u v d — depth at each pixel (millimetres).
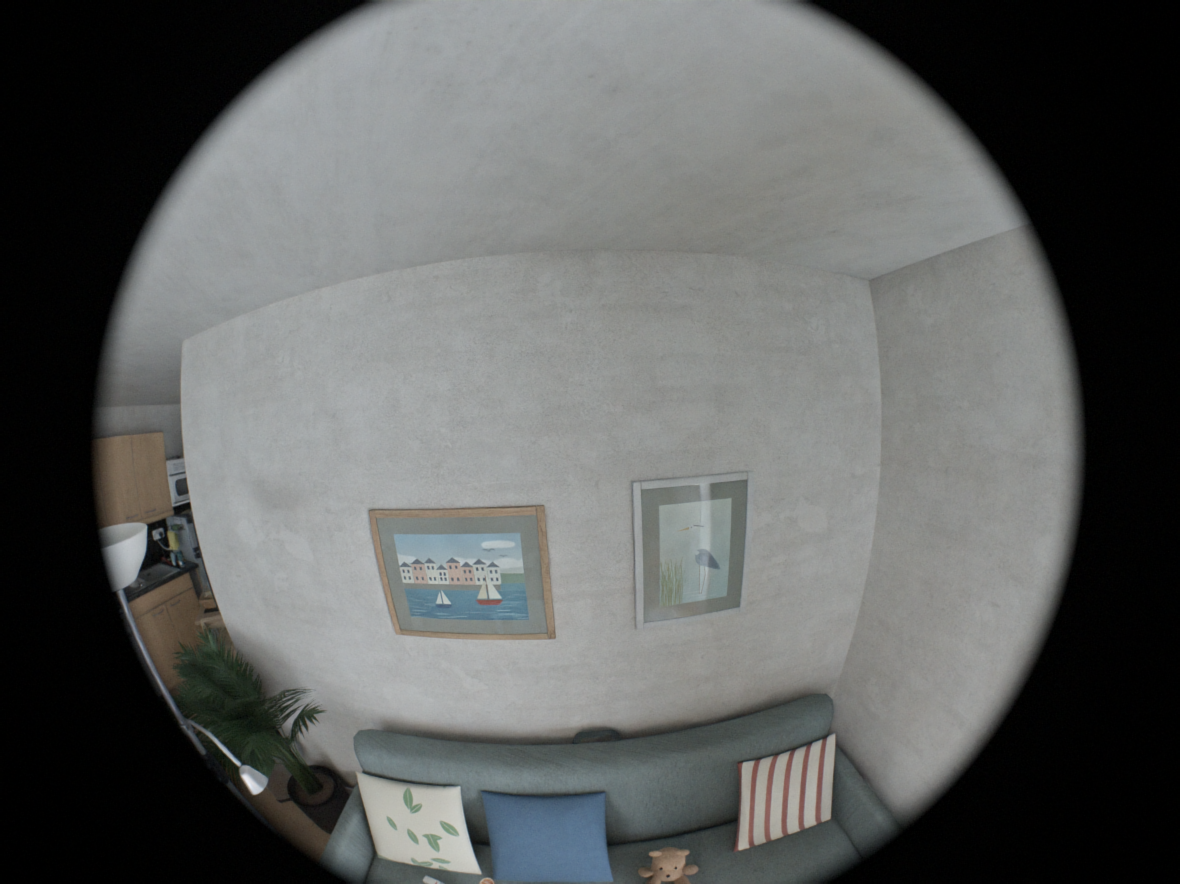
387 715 1011
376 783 730
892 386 943
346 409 907
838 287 961
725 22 188
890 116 250
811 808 661
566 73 299
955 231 477
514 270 903
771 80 271
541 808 750
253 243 494
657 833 821
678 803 834
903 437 910
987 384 551
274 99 185
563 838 673
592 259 912
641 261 920
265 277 667
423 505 947
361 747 808
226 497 895
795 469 1005
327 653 973
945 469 729
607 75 305
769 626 1056
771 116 348
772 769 789
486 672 1009
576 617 1005
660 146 466
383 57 204
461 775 806
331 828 744
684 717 1076
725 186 576
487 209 650
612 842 811
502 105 350
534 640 1006
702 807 836
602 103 363
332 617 962
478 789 803
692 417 970
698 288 937
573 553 985
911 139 276
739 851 639
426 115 338
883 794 608
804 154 423
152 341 666
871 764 751
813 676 1105
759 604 1043
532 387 936
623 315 932
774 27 176
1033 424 404
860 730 891
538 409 943
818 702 950
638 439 966
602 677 1033
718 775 846
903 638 820
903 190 423
